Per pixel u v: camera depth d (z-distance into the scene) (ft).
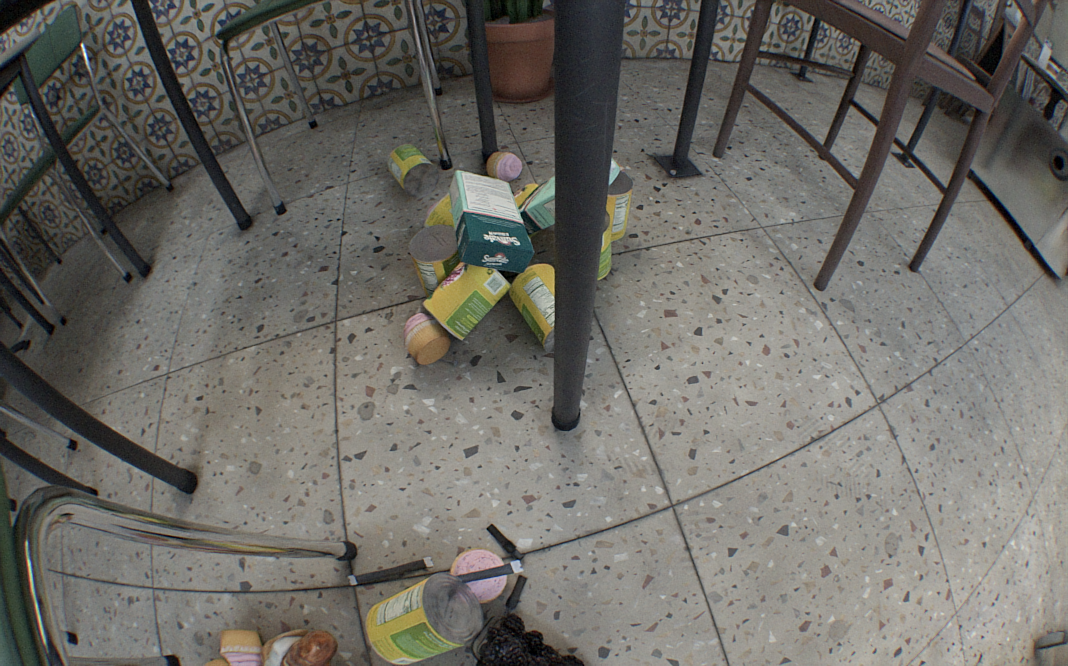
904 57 0.986
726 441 1.622
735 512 1.453
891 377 1.738
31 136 1.506
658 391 1.764
